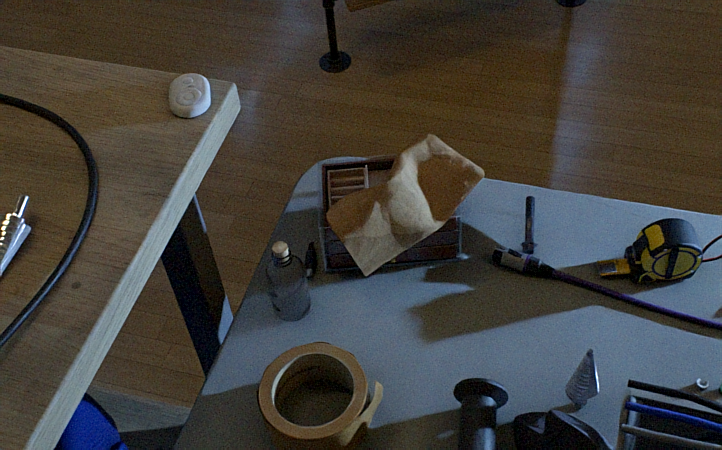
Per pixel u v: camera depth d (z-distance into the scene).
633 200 1.999
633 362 0.902
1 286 0.807
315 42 2.423
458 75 2.300
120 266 0.812
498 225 1.024
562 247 0.998
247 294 0.987
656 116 2.158
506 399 0.855
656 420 0.859
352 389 0.882
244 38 2.454
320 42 2.422
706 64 2.259
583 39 2.353
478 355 0.918
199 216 1.051
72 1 2.612
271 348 0.940
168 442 1.428
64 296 0.795
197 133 0.915
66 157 0.906
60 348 0.761
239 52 2.418
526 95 2.235
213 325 1.156
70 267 0.816
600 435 0.793
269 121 2.241
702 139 2.100
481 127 2.176
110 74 0.983
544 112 2.193
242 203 2.073
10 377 0.746
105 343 0.792
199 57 2.416
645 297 0.949
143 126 0.927
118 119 0.936
